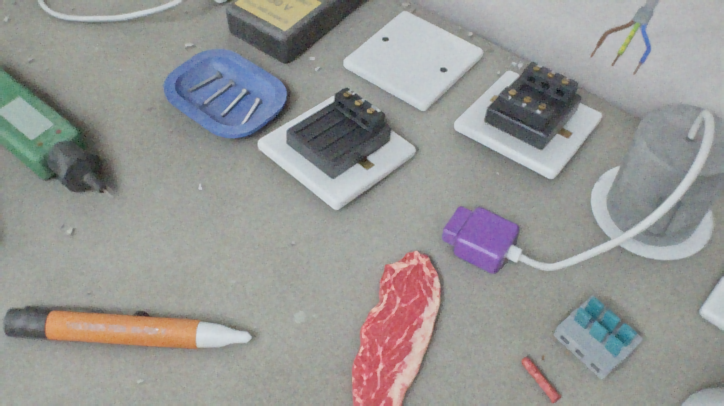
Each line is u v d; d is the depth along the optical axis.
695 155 0.434
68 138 0.520
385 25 0.619
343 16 0.632
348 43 0.618
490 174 0.528
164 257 0.488
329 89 0.584
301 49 0.605
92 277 0.480
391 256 0.486
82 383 0.434
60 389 0.432
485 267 0.472
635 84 0.550
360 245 0.492
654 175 0.440
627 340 0.424
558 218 0.503
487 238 0.468
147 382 0.434
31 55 0.615
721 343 0.444
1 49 0.620
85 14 0.648
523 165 0.533
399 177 0.528
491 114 0.526
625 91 0.561
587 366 0.435
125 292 0.472
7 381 0.435
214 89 0.581
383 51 0.598
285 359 0.442
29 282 0.478
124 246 0.494
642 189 0.454
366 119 0.512
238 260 0.486
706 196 0.440
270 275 0.479
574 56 0.573
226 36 0.626
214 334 0.436
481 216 0.478
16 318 0.441
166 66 0.604
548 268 0.461
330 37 0.623
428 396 0.426
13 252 0.493
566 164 0.533
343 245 0.492
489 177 0.527
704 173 0.425
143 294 0.471
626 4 0.511
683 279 0.472
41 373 0.438
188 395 0.429
